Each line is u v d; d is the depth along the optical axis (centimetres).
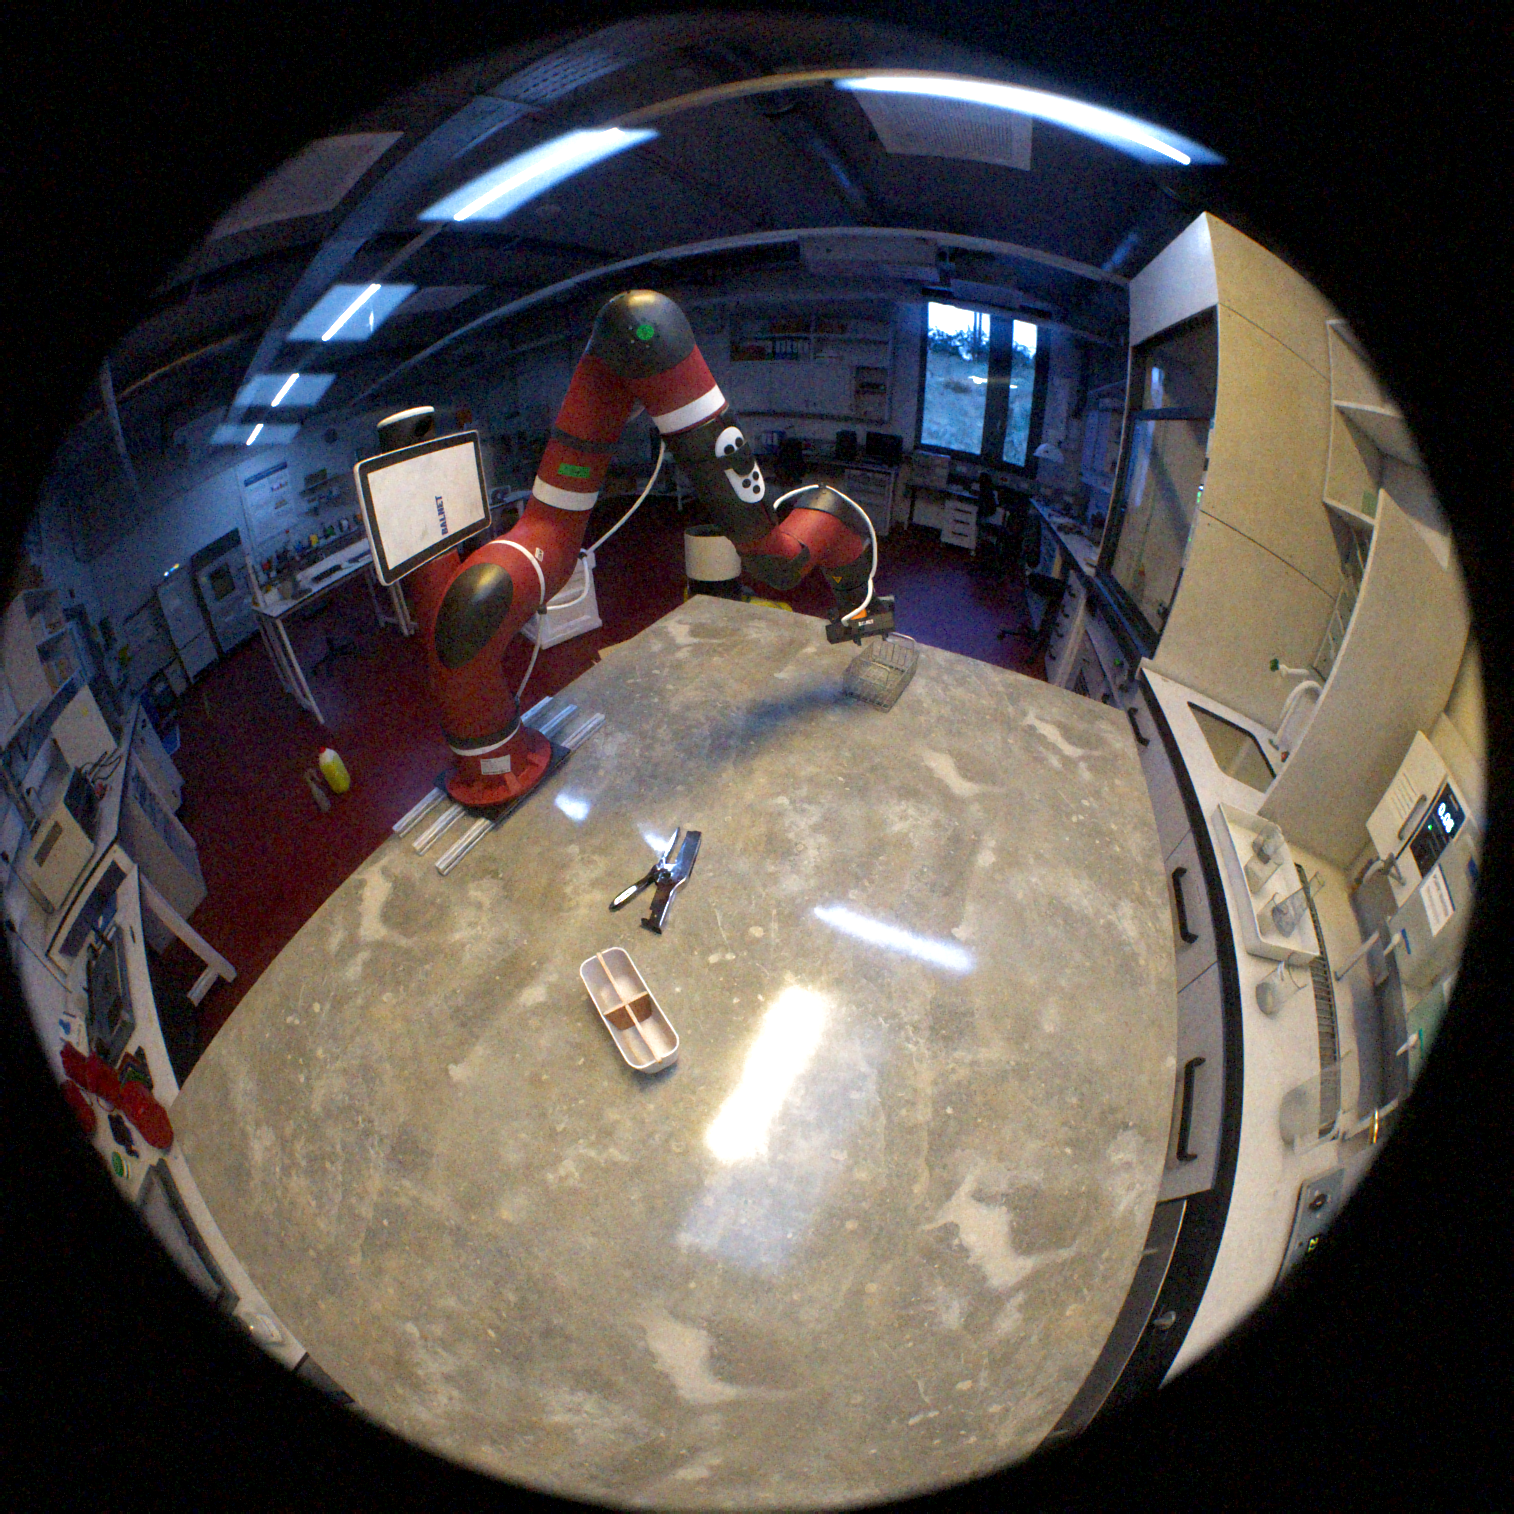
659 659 112.6
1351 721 38.1
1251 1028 35.4
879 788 79.5
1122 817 72.1
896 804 76.7
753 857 69.1
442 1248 24.8
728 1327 22.5
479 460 55.7
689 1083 44.8
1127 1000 46.1
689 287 455.8
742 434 49.6
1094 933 55.2
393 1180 29.7
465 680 59.7
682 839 71.7
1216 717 104.1
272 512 421.4
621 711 96.7
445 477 49.7
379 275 118.8
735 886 65.3
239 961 119.8
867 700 96.8
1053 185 77.7
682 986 54.1
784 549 63.2
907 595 386.8
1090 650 202.2
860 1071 45.3
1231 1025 41.3
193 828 173.1
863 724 93.0
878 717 94.8
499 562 55.4
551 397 657.6
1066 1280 19.4
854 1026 49.6
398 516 43.4
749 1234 31.4
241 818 185.0
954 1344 17.1
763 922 61.0
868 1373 16.2
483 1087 41.9
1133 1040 41.4
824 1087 44.2
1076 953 53.3
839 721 93.7
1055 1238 24.7
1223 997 47.3
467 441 51.6
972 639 326.7
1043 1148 34.2
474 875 65.3
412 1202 28.3
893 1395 12.8
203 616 366.0
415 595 54.4
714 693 101.2
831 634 83.4
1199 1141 32.4
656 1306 24.3
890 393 463.7
